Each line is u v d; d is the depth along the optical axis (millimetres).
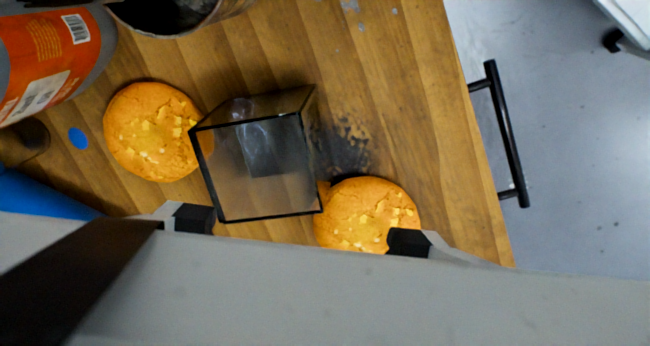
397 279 75
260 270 71
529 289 78
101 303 55
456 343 58
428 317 63
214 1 322
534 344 60
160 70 354
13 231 72
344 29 323
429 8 310
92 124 384
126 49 350
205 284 64
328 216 372
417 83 334
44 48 263
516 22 1123
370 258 82
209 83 354
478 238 387
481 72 1189
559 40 1129
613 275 1417
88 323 51
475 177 362
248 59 342
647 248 1359
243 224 411
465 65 1186
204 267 69
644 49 929
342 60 333
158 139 358
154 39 344
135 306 56
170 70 353
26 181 389
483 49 1162
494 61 402
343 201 363
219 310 58
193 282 64
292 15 323
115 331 50
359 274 75
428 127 348
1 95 247
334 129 358
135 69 357
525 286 79
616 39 1070
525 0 1098
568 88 1178
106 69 360
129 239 68
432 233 133
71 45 287
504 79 1189
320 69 338
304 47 333
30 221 77
